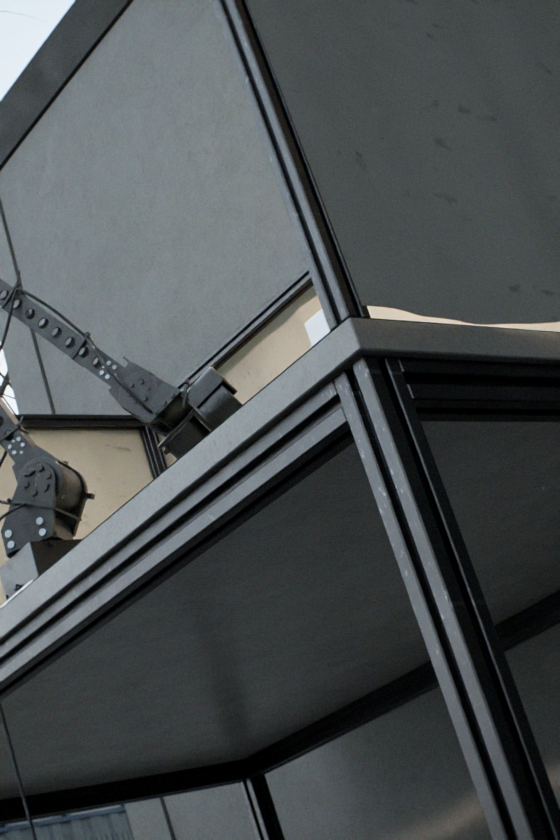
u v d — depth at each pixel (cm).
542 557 236.2
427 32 166.0
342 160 143.5
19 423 197.7
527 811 120.7
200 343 385.2
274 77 146.7
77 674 214.1
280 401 142.9
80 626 173.7
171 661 224.0
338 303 136.6
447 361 142.9
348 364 136.8
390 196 146.9
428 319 300.1
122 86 414.2
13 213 461.9
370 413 134.8
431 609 129.5
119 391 193.6
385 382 137.4
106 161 420.3
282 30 148.1
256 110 145.8
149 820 403.6
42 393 445.8
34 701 222.0
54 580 174.8
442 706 318.3
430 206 151.3
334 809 345.4
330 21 155.9
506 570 236.7
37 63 450.0
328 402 139.3
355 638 248.9
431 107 159.6
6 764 261.0
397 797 328.9
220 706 268.5
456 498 189.0
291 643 237.4
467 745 125.4
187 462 154.4
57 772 282.7
